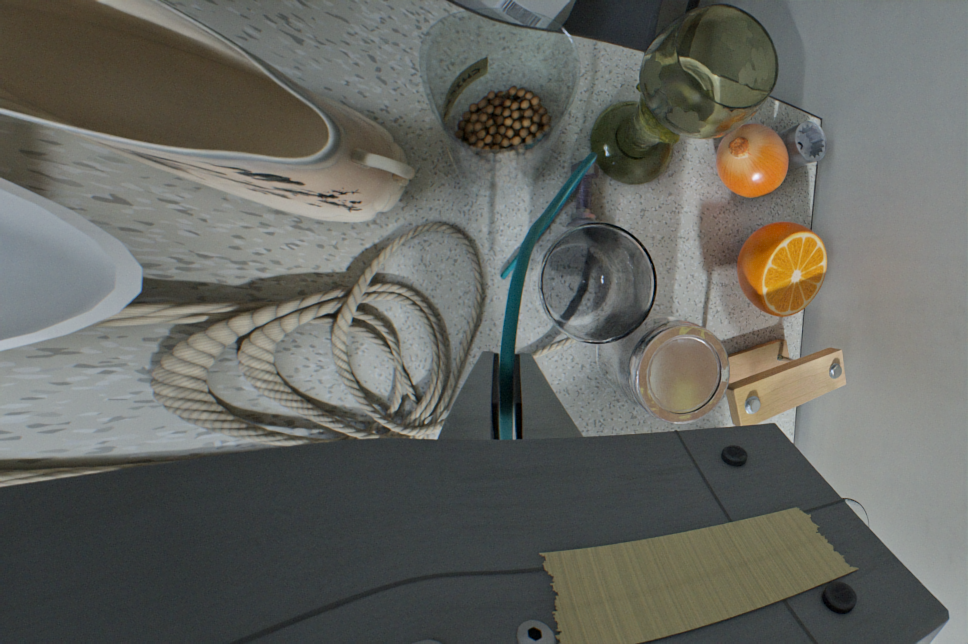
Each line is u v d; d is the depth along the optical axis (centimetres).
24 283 15.4
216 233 17.7
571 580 5.1
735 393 35.0
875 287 47.0
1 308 14.9
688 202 40.9
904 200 43.9
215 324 17.4
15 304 15.0
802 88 57.6
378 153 17.9
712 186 42.4
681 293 41.7
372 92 19.9
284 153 18.0
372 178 17.9
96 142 15.6
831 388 42.5
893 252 45.1
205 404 17.8
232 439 18.5
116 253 14.6
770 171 39.0
